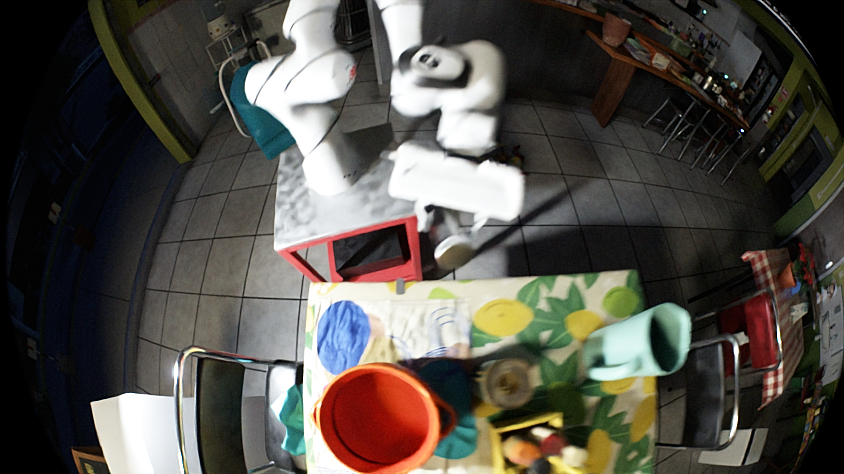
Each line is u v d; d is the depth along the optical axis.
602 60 1.520
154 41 0.803
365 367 0.393
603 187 1.612
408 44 0.404
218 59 1.788
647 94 1.704
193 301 1.251
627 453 0.374
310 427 0.421
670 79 1.174
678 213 1.553
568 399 0.445
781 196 2.018
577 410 0.433
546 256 1.393
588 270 1.358
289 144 1.733
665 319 0.349
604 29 1.129
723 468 0.604
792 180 2.445
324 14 0.355
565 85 1.831
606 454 0.381
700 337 1.140
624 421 0.410
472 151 0.407
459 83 0.329
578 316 0.517
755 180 1.984
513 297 0.537
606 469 0.364
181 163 1.793
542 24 1.343
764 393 0.402
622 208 1.544
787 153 1.240
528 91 1.936
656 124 2.007
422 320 0.517
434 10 1.310
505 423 0.404
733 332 0.714
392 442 0.408
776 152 1.530
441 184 0.394
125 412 0.262
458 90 0.339
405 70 0.319
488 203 0.390
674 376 1.060
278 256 1.387
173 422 0.401
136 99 0.951
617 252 1.405
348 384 0.446
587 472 0.250
